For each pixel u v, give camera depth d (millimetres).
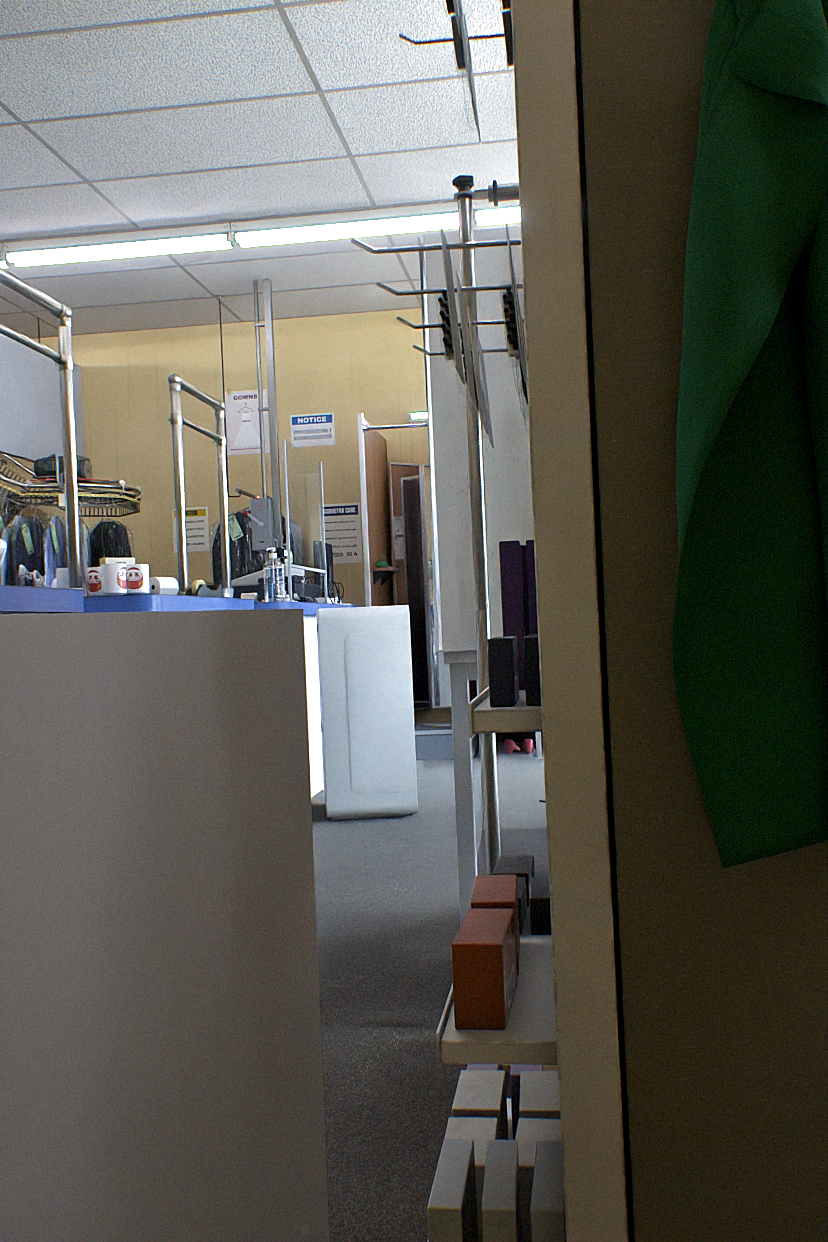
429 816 4637
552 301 917
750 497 839
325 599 5785
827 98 778
